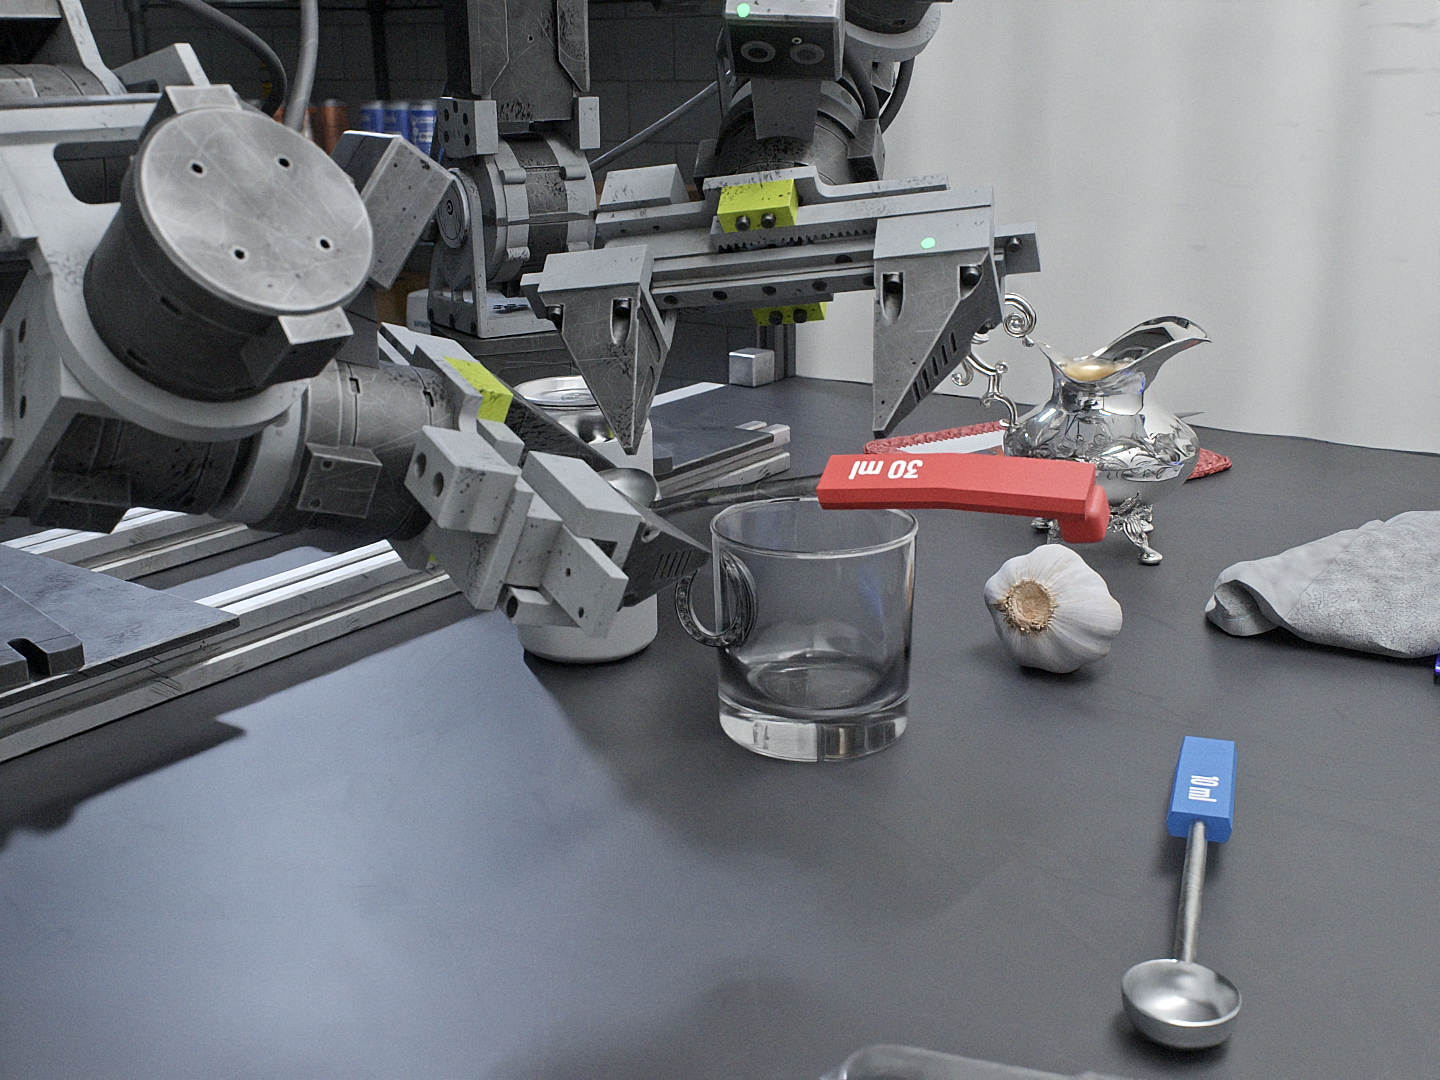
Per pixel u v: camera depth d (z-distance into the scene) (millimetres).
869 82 646
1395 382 1094
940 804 605
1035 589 710
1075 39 1167
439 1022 475
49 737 667
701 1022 473
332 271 412
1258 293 1131
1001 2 1197
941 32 1229
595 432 709
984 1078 446
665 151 2737
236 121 415
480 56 880
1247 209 1121
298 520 496
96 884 558
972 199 594
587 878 556
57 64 499
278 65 641
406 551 530
